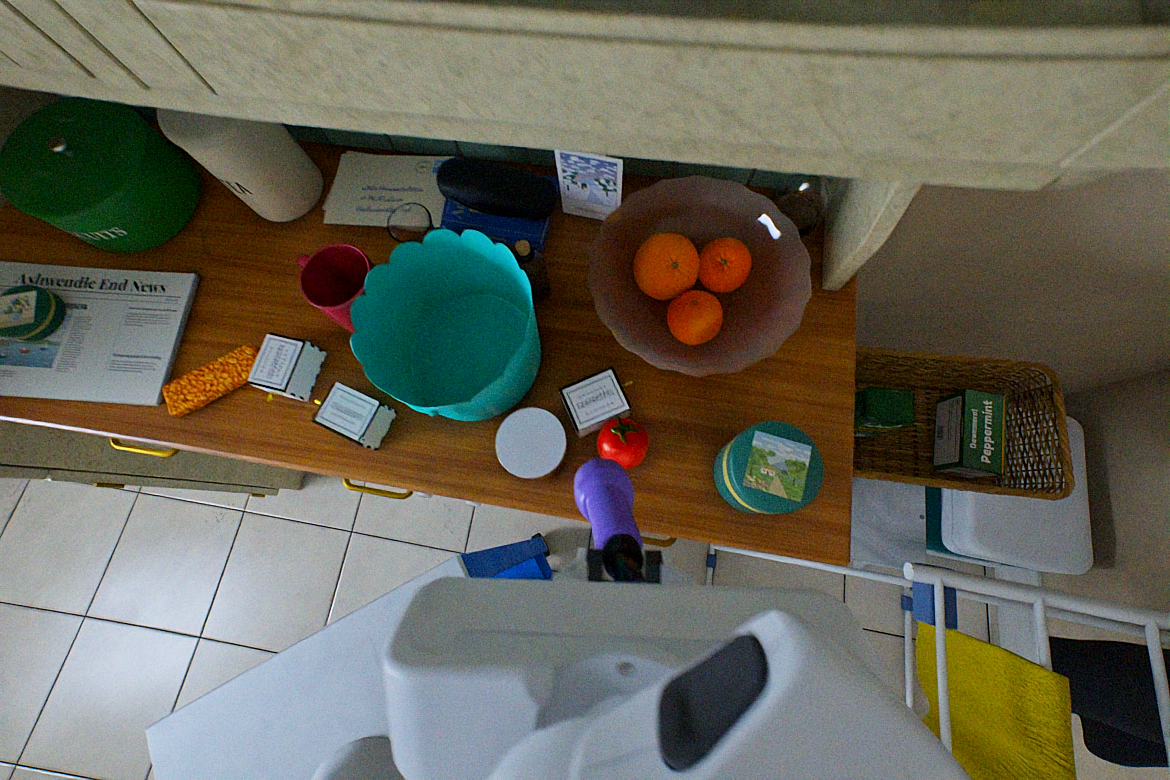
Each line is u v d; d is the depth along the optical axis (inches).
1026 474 32.14
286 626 53.81
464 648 7.58
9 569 57.61
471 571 23.29
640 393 22.32
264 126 22.07
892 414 30.22
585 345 23.12
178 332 24.51
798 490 17.52
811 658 3.89
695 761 3.87
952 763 4.09
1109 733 20.86
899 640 49.50
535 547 44.28
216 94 12.35
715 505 20.80
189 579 55.89
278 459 22.64
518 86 9.54
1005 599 29.03
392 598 22.10
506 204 23.17
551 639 7.74
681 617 8.04
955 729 19.95
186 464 42.14
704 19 7.92
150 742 21.23
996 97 8.23
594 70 8.91
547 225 24.89
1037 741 16.32
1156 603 37.30
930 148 9.34
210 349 24.40
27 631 55.63
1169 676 18.13
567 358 23.01
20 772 51.96
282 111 12.47
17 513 59.35
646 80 8.93
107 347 24.51
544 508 21.25
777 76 8.43
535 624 7.96
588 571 10.47
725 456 18.97
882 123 8.98
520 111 10.13
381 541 55.59
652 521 20.80
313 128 26.25
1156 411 39.02
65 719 52.95
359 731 20.75
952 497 43.18
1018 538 40.24
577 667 6.66
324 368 23.71
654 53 8.40
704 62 8.40
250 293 25.10
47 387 24.17
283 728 20.99
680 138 10.11
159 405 23.76
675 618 8.02
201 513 57.85
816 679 3.84
